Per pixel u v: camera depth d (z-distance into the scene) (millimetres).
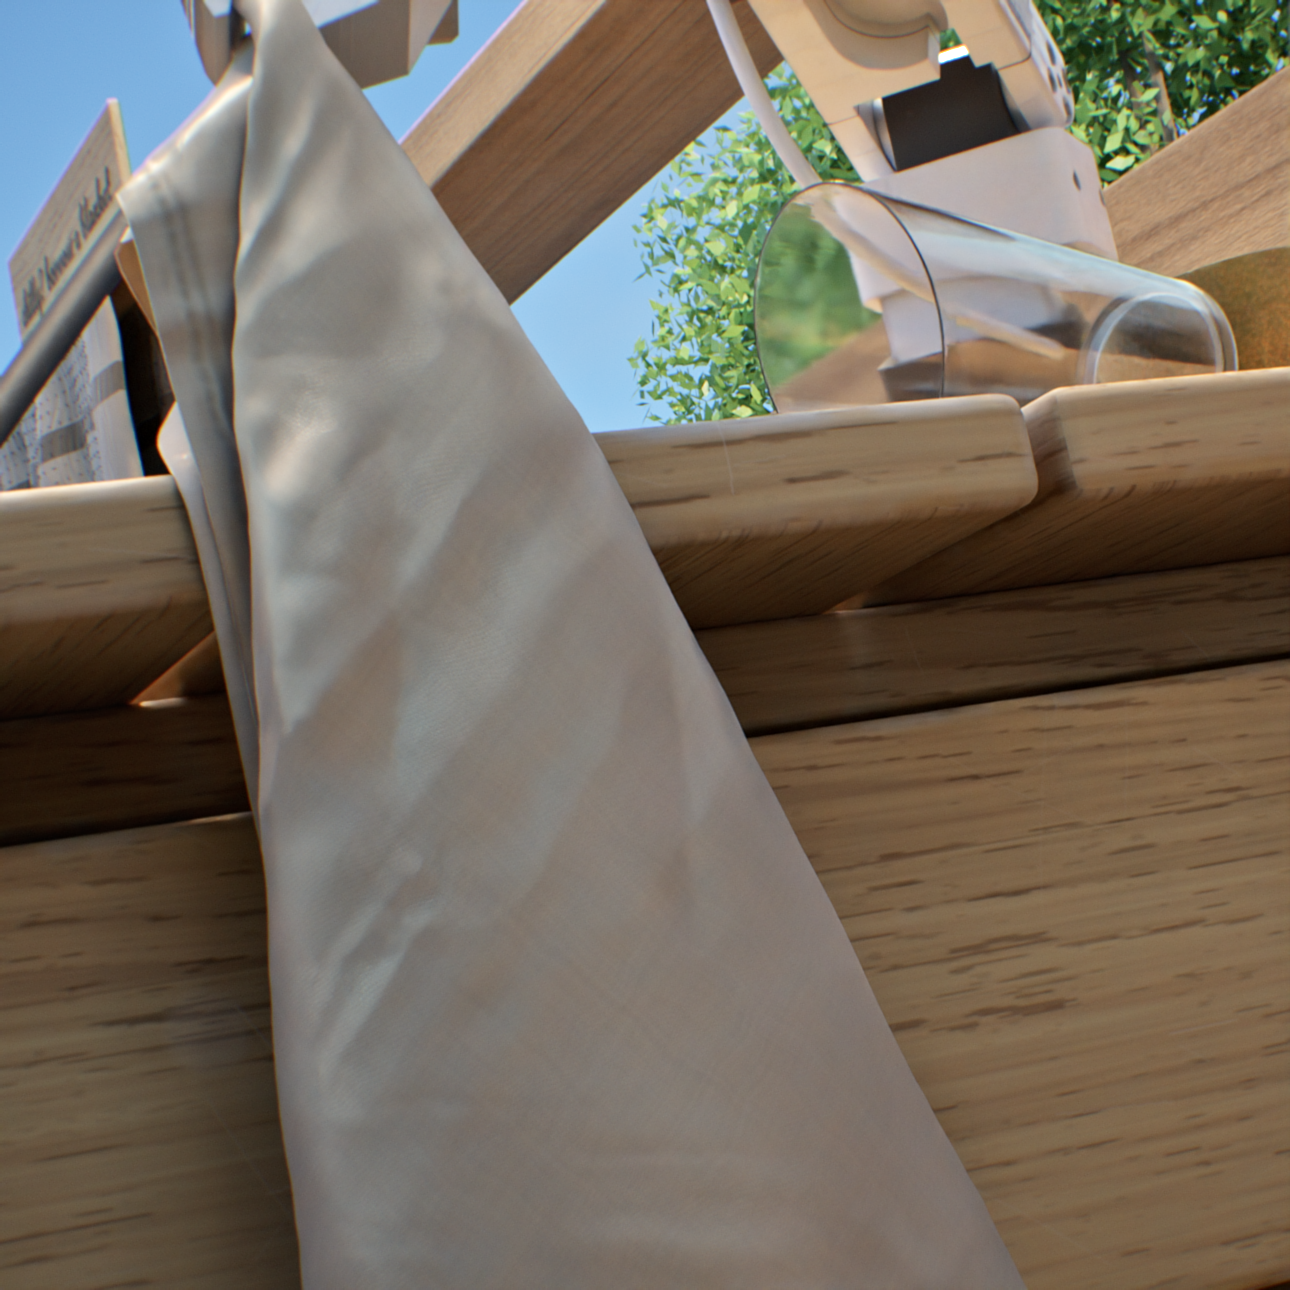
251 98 434
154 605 417
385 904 397
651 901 408
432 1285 388
